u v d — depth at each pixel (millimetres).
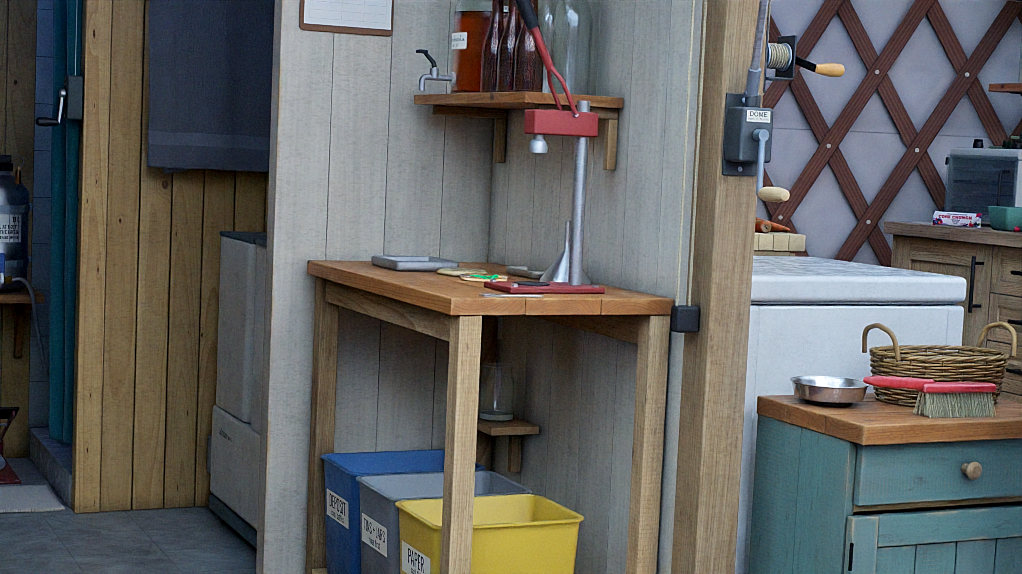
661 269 3209
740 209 3023
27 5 5170
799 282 3240
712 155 3012
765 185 5771
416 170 3864
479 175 3933
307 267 3726
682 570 3101
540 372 3698
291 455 3800
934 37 5652
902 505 2966
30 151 5217
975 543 3031
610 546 3392
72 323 4596
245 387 4246
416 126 3853
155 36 4444
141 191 4557
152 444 4639
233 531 4443
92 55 4460
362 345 3849
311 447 3756
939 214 5045
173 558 4131
